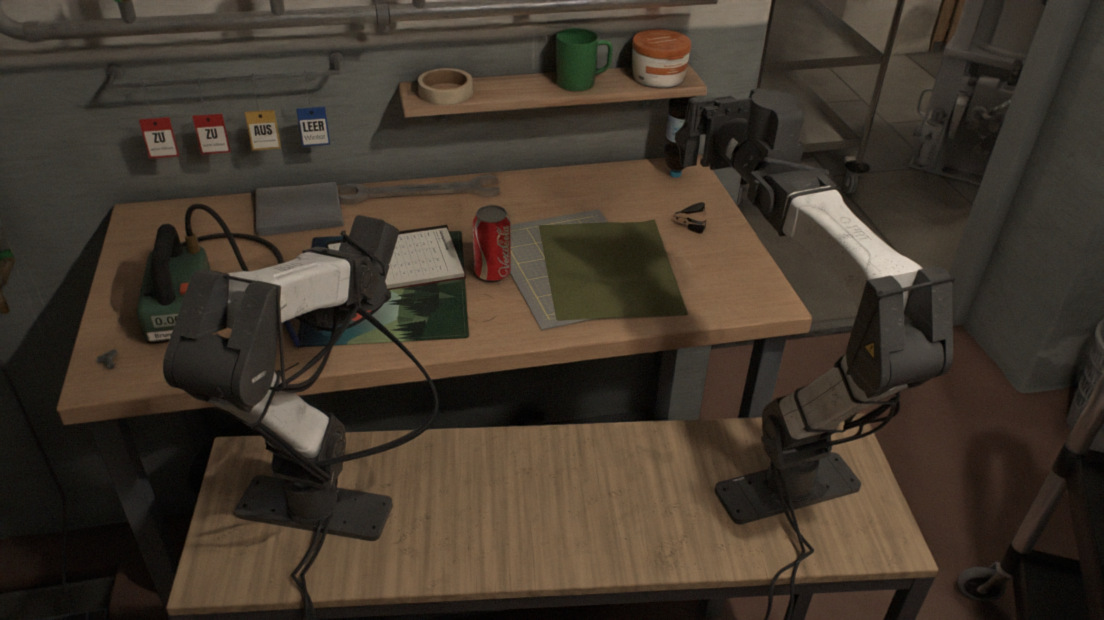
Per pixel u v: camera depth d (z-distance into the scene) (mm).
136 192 1730
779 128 1116
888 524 1257
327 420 1155
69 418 1320
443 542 1215
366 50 1655
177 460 2163
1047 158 2475
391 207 1735
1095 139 2306
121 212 1699
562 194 1787
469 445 1350
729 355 2776
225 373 920
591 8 1584
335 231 1668
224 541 1207
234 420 2124
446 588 1160
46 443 2052
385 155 1790
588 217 1720
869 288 955
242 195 1755
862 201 3483
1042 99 2429
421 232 1651
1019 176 2579
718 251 1650
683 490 1294
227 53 1607
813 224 1067
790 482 1247
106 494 2181
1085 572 1642
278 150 1737
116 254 1596
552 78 1729
